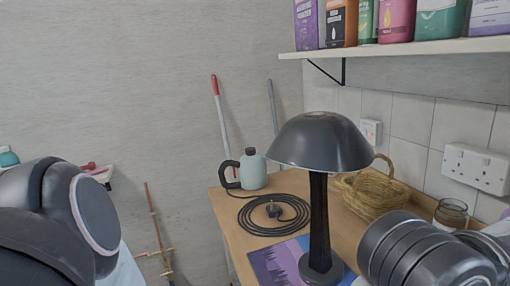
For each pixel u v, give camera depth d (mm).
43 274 110
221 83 1310
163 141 1300
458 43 452
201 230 1519
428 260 178
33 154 1135
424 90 782
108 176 1124
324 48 956
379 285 206
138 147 1269
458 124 700
